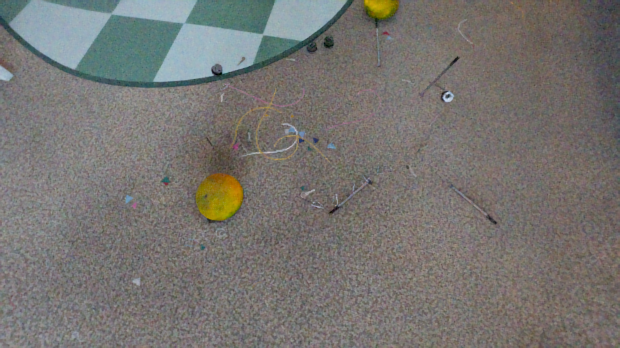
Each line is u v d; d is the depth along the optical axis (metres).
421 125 0.677
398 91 0.715
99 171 0.640
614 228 0.581
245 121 0.687
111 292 0.543
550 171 0.629
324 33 0.793
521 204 0.601
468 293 0.536
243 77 0.737
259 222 0.592
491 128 0.672
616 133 0.663
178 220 0.596
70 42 0.787
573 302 0.529
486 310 0.524
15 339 0.518
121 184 0.628
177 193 0.618
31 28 0.805
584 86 0.716
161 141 0.668
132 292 0.543
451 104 0.699
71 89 0.730
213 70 0.716
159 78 0.733
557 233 0.576
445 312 0.524
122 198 0.615
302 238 0.578
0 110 0.705
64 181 0.632
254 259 0.564
